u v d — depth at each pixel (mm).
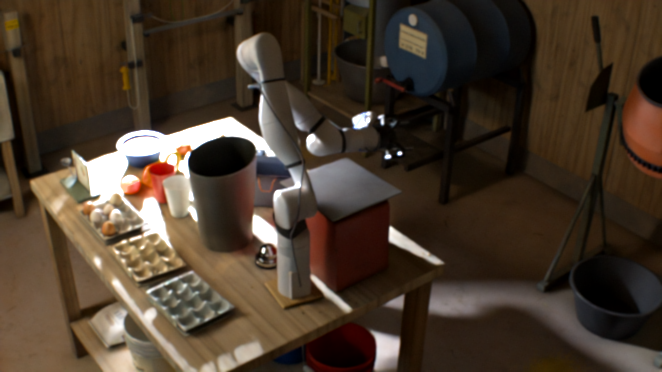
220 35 5087
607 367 3164
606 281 3546
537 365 3176
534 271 3745
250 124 5015
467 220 4120
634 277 3485
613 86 3884
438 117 4942
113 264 2323
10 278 3560
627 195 4021
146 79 4635
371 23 4232
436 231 4024
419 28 3855
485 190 4390
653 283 3391
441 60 3803
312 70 5728
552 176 4414
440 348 3265
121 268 2308
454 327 3383
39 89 4424
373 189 2227
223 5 4999
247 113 5153
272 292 2223
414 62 3965
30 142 4305
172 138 3033
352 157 4675
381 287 2273
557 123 4266
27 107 4202
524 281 3675
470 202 4276
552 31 4091
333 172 2303
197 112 5150
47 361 3097
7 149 3790
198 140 3024
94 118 4749
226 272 2312
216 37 5074
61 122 4612
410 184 4424
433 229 4039
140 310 2145
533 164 4505
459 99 4723
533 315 3459
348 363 2822
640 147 2968
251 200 2359
